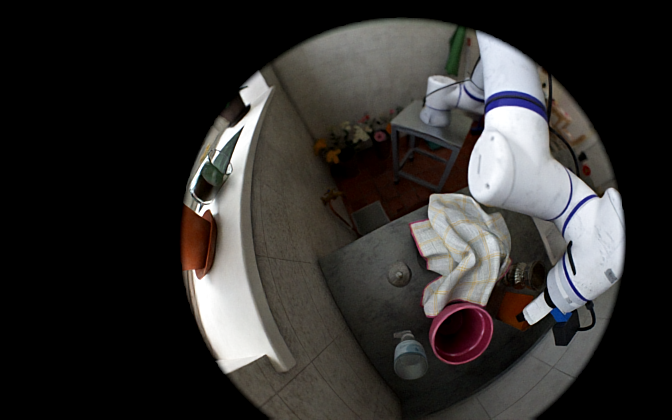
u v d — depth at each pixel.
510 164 0.115
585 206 0.099
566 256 0.140
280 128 0.393
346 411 0.139
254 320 0.112
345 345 0.298
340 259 0.405
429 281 0.396
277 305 0.177
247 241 0.144
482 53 0.089
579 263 0.107
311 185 0.623
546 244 0.420
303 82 0.506
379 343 0.359
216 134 0.198
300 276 0.285
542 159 0.108
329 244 0.564
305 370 0.145
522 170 0.115
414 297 0.387
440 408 0.235
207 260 0.102
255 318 0.113
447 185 1.450
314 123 0.899
